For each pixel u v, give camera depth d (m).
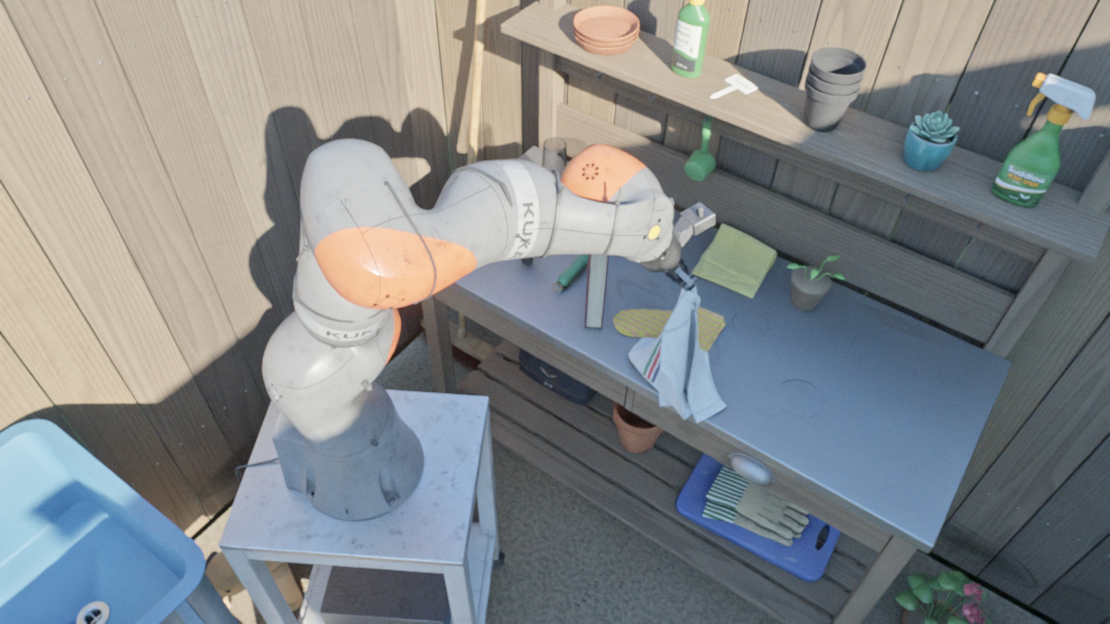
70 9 1.407
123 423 1.927
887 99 1.599
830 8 1.555
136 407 1.938
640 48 1.760
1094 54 1.344
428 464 1.642
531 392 2.395
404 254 0.957
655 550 2.361
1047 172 1.373
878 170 1.495
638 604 2.253
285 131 1.937
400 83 2.200
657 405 1.706
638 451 2.246
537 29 1.804
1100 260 1.546
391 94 2.190
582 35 1.720
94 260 1.666
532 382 2.420
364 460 1.477
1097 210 1.429
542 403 2.370
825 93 1.500
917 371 1.696
